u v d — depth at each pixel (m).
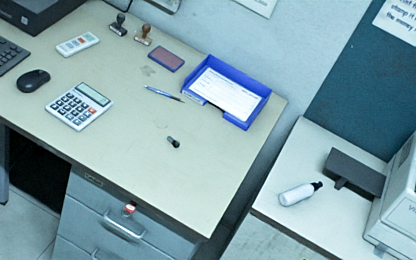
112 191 1.545
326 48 1.786
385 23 1.656
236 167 1.649
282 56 1.868
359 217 1.708
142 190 1.481
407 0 1.592
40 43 1.757
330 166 1.712
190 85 1.812
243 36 1.886
